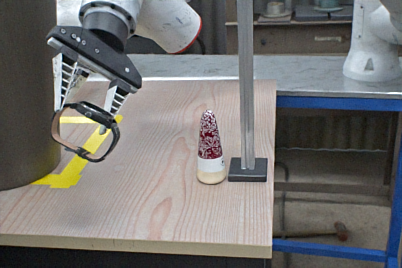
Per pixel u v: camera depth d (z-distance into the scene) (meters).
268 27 1.937
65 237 0.657
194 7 2.555
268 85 1.131
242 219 0.664
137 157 0.848
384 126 2.649
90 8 0.643
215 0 2.507
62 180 0.791
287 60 1.492
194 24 0.770
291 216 2.209
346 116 2.546
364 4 1.228
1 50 0.683
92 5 0.638
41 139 0.778
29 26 0.703
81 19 0.667
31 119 0.751
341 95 1.234
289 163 2.648
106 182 0.777
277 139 2.786
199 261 0.652
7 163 0.753
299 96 1.266
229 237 0.630
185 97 1.096
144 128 0.957
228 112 1.002
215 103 1.051
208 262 0.651
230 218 0.667
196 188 0.743
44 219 0.694
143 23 0.737
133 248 0.647
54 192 0.759
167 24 0.741
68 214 0.702
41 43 0.730
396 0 1.029
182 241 0.630
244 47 0.683
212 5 2.532
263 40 1.953
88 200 0.732
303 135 2.745
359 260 1.916
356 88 1.242
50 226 0.678
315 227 2.124
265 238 0.623
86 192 0.753
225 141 0.882
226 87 1.137
